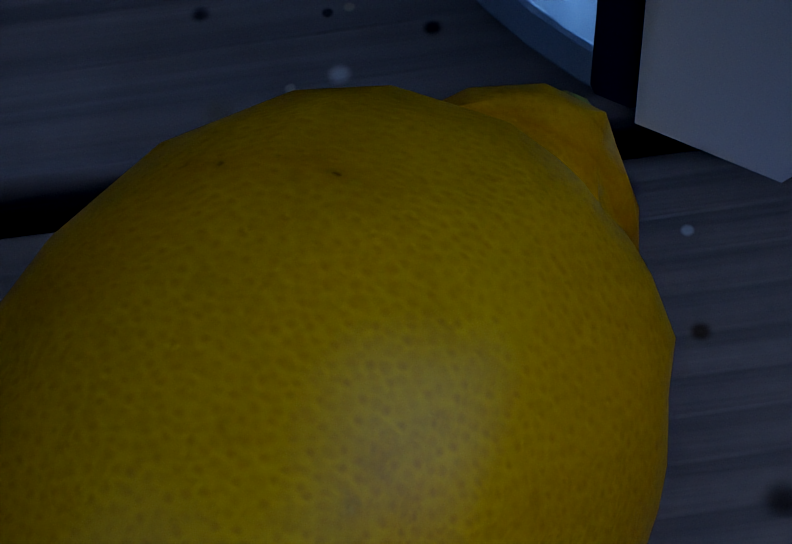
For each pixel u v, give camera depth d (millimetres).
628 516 132
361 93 140
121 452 116
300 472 116
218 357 118
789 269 174
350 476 117
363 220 125
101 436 118
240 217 125
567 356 127
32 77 192
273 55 190
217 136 134
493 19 190
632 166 181
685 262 175
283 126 133
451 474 119
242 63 190
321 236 123
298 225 124
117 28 194
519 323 125
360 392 119
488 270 125
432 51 189
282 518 115
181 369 118
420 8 192
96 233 129
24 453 120
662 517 163
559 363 126
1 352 127
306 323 120
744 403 167
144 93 189
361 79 188
